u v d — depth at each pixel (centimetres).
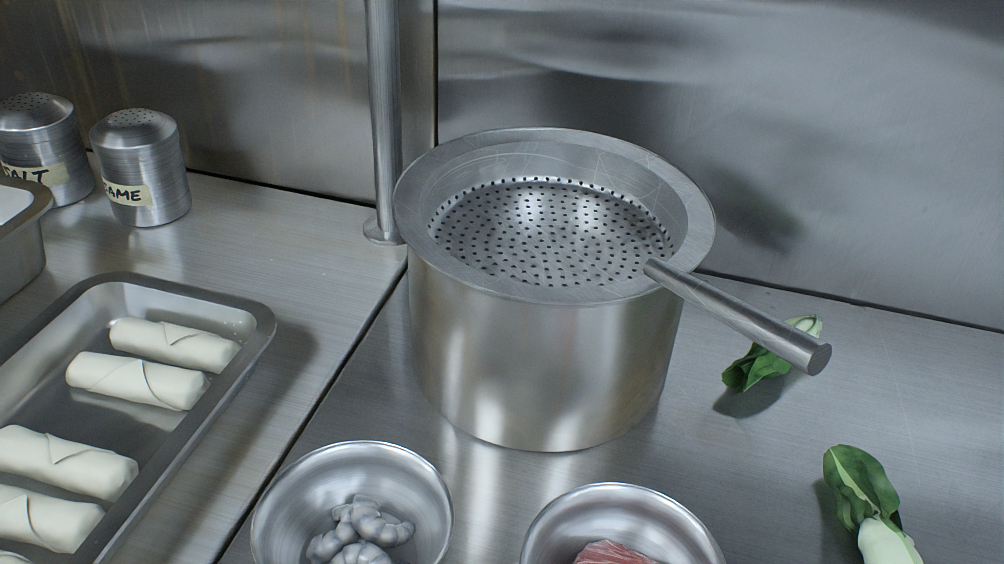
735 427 56.4
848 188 62.6
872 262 65.6
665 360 54.4
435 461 52.8
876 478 49.4
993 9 52.8
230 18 68.8
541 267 53.1
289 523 47.0
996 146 57.7
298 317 63.4
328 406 56.2
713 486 52.3
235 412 55.4
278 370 58.7
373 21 60.7
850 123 59.7
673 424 56.3
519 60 63.9
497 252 54.2
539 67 63.8
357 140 72.7
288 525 46.9
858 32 55.9
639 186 58.3
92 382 54.7
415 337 55.3
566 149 60.0
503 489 51.3
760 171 63.8
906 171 60.6
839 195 63.1
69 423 53.5
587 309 46.2
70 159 72.4
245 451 52.8
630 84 62.5
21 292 64.3
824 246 66.0
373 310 64.7
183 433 48.6
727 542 49.0
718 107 61.7
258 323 56.6
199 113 75.8
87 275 66.3
